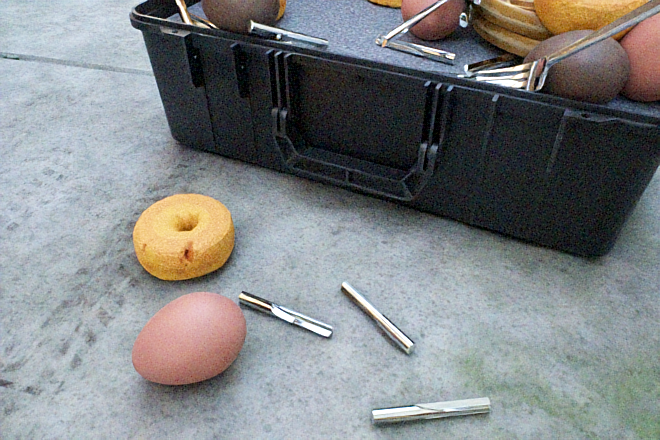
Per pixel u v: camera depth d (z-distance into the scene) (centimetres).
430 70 46.7
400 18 58.7
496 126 44.1
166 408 37.5
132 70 78.7
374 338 42.3
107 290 45.8
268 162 57.7
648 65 40.9
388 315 44.0
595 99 40.7
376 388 38.9
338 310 44.4
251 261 48.6
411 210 54.4
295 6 61.2
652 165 41.4
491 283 46.9
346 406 37.8
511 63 48.9
